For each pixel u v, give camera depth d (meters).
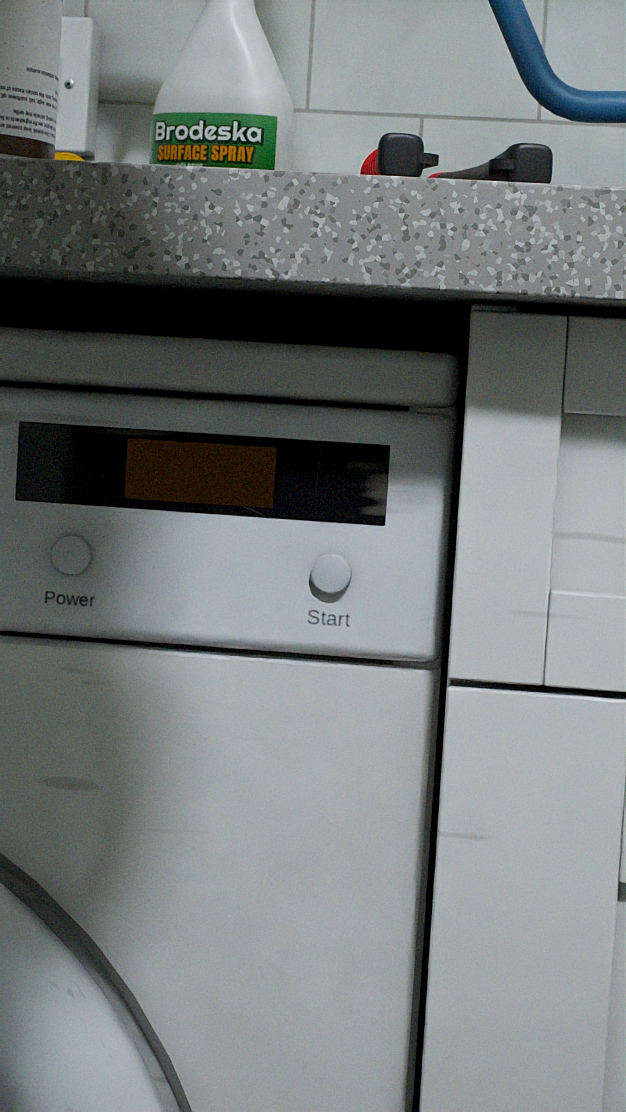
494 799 0.810
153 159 1.203
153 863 0.859
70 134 1.364
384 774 0.845
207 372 0.843
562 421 0.807
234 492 0.841
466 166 1.369
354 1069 0.854
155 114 1.202
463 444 0.805
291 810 0.851
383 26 1.370
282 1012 0.856
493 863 0.812
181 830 0.857
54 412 0.849
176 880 0.858
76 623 0.853
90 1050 0.829
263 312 1.058
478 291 0.761
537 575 0.804
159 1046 0.866
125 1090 0.833
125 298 0.994
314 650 0.843
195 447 0.842
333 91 1.376
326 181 0.765
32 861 0.865
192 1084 0.862
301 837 0.851
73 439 0.848
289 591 0.842
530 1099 0.815
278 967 0.855
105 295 0.975
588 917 0.809
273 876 0.853
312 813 0.850
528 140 1.363
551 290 0.757
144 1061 0.856
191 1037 0.861
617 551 0.807
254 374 0.841
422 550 0.835
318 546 0.839
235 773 0.853
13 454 0.852
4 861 0.870
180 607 0.848
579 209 0.755
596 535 0.808
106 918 0.863
